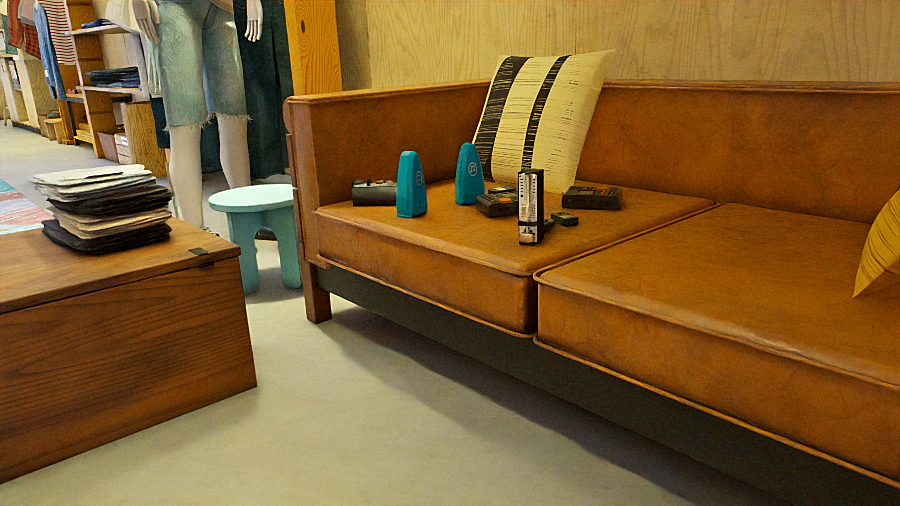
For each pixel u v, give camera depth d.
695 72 1.953
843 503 0.944
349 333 1.967
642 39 2.056
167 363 1.510
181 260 1.484
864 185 1.456
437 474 1.306
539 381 1.362
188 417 1.550
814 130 1.509
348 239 1.704
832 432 0.880
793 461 0.986
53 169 5.157
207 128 3.684
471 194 1.738
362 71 3.203
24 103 8.229
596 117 1.949
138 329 1.452
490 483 1.272
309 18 2.767
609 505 1.198
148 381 1.489
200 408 1.587
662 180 1.825
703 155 1.719
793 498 1.000
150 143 4.530
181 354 1.528
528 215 1.369
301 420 1.516
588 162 2.004
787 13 1.729
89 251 1.535
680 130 1.754
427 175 2.075
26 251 1.599
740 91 1.621
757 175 1.625
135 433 1.493
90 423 1.424
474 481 1.280
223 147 2.866
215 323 1.567
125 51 5.759
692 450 1.117
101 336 1.403
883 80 1.604
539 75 1.924
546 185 1.851
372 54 3.112
